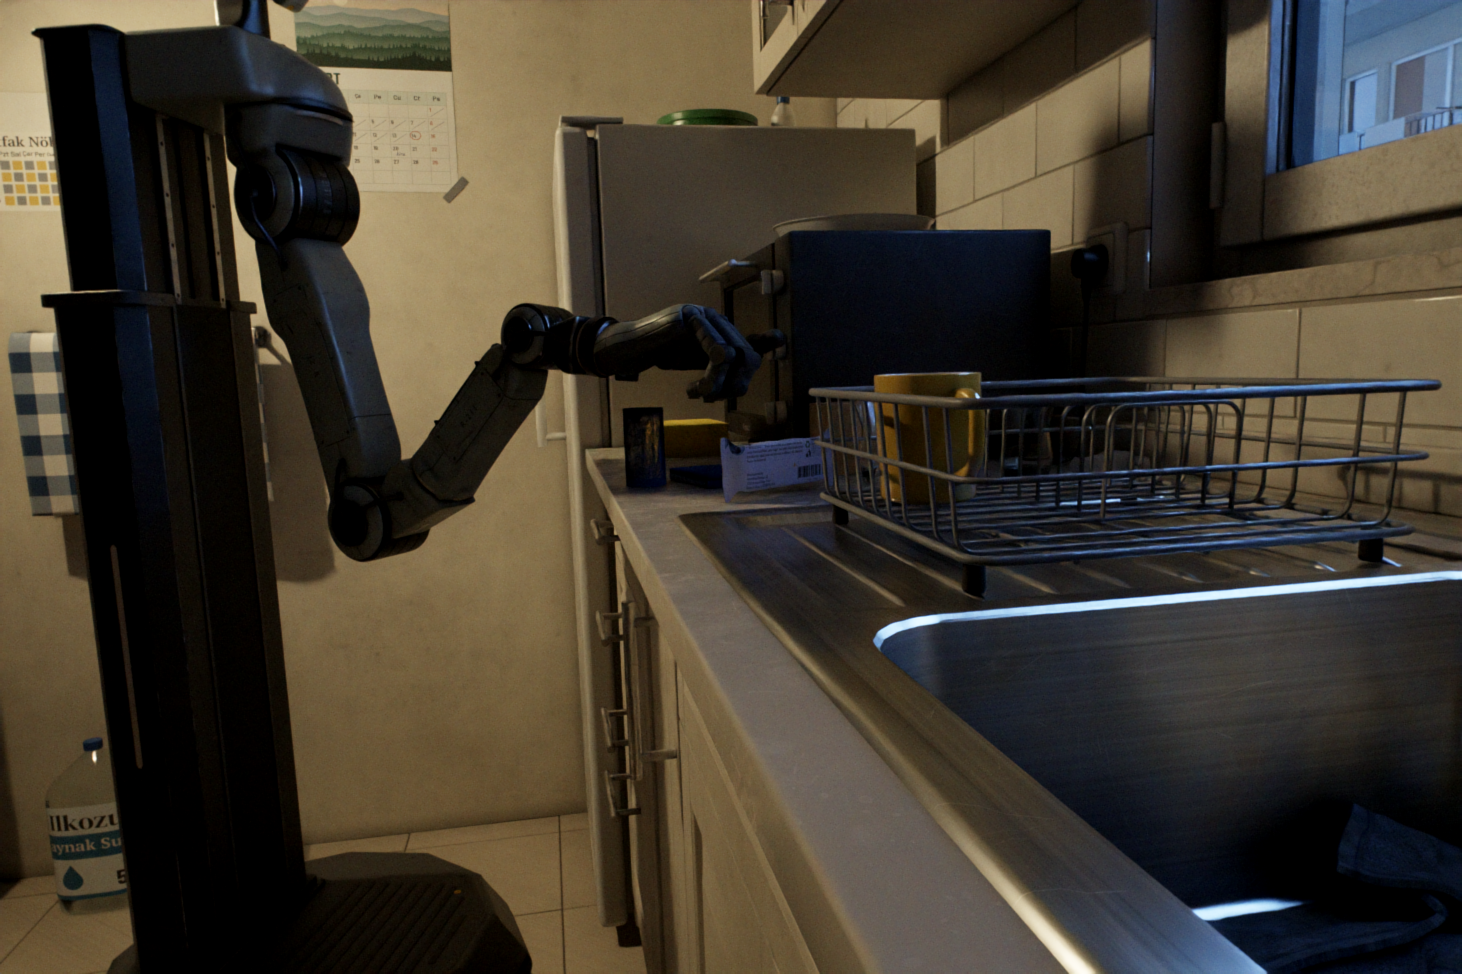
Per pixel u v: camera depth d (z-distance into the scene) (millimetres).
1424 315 784
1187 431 800
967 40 1366
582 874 2051
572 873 2057
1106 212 1211
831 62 1447
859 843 269
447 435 1158
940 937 224
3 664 2049
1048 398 519
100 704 2096
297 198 1182
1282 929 494
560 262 1725
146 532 1193
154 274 1196
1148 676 520
